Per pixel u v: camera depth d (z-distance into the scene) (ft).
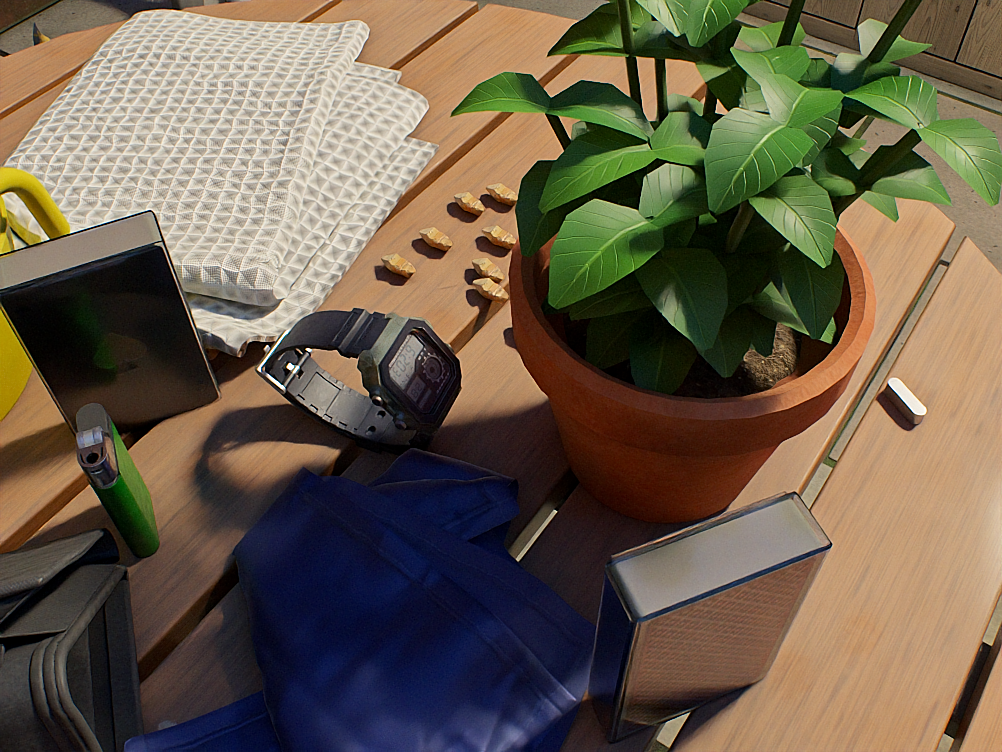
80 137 1.622
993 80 5.721
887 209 0.959
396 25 1.956
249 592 1.112
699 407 0.925
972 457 1.269
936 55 5.852
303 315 1.422
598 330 1.015
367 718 0.995
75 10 6.557
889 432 1.297
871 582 1.156
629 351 0.978
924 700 1.062
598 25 0.934
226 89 1.704
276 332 1.378
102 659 1.090
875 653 1.098
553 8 6.467
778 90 0.750
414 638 1.061
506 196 1.579
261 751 1.030
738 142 0.712
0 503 1.239
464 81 1.826
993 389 1.341
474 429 1.308
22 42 6.311
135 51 1.792
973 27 5.585
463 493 1.159
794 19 0.932
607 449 1.067
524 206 0.870
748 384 1.043
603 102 0.844
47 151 1.600
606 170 0.811
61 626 0.897
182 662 1.101
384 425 1.279
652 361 0.979
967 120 0.781
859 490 1.239
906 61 5.968
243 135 1.618
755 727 1.047
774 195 0.798
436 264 1.511
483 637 1.059
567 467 1.268
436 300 1.462
